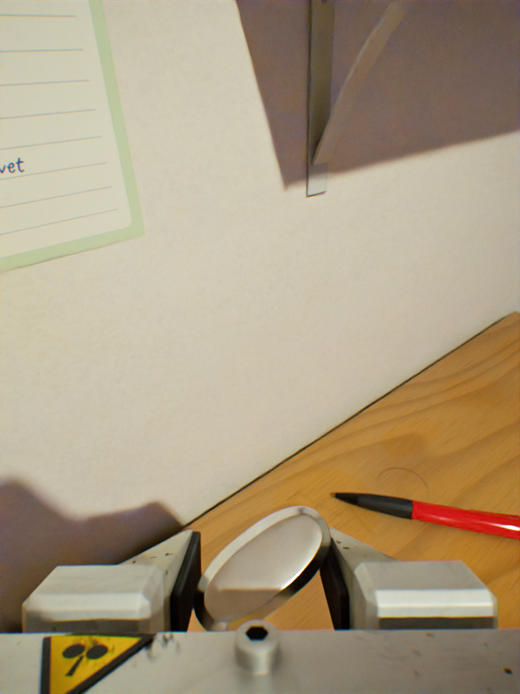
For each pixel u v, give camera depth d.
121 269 0.314
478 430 0.551
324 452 0.532
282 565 0.094
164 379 0.380
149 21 0.261
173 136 0.298
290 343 0.467
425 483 0.486
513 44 0.496
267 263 0.399
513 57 0.506
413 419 0.573
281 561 0.094
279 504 0.472
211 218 0.343
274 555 0.095
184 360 0.385
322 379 0.533
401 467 0.507
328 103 0.363
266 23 0.306
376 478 0.495
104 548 0.419
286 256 0.410
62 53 0.240
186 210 0.327
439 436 0.545
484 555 0.413
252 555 0.095
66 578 0.074
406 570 0.075
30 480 0.338
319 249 0.435
